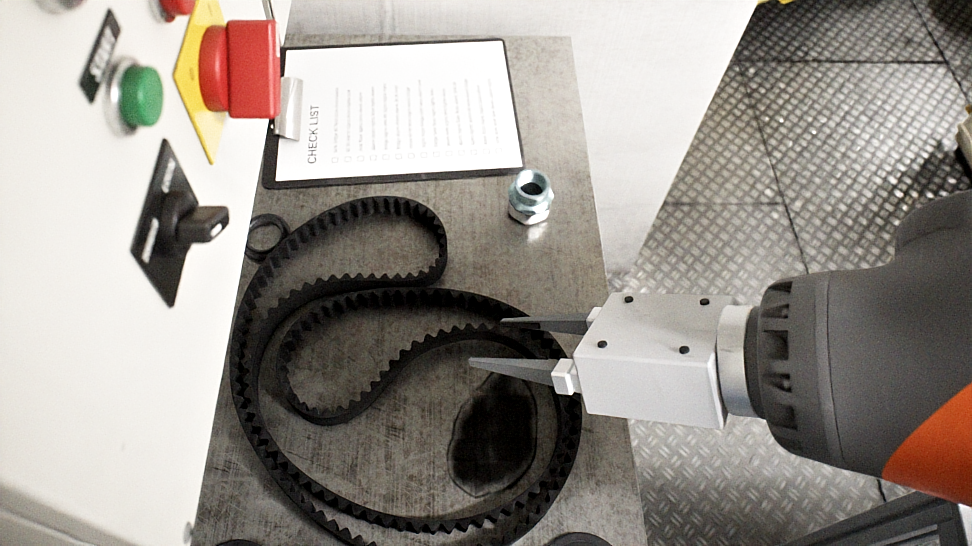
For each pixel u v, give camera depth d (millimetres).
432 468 687
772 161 1964
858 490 1468
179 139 317
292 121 917
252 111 349
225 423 704
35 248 204
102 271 245
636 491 682
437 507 667
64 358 220
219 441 694
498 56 1010
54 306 214
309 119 930
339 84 967
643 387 427
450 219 853
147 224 277
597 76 1170
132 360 269
